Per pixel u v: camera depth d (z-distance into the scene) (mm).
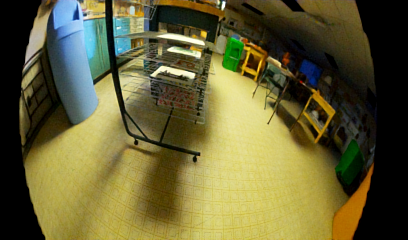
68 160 382
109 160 568
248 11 3912
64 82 392
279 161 918
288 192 662
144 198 504
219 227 483
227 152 892
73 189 303
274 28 4070
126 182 525
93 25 776
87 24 666
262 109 1711
